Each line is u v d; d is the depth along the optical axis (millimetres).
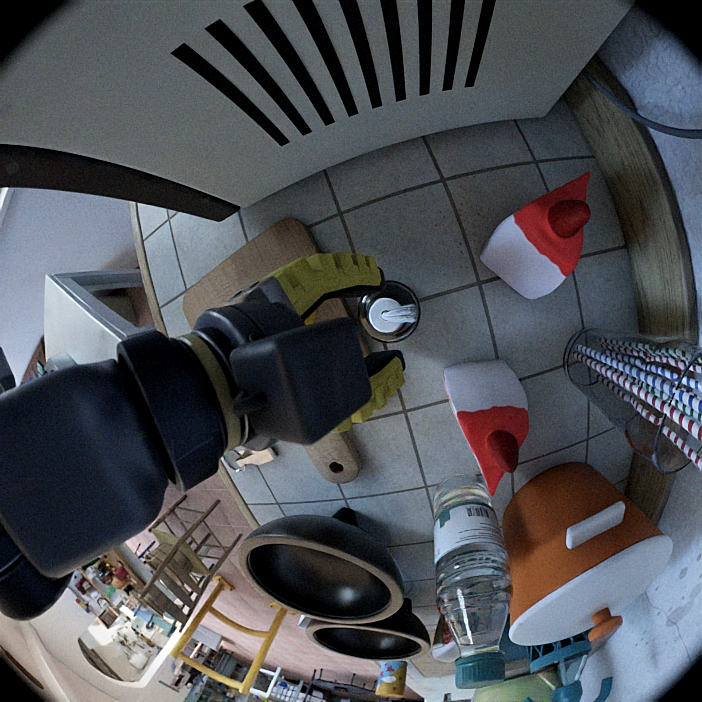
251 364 55
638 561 92
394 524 309
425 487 287
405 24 62
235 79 79
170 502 1865
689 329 114
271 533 240
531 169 185
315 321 246
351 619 267
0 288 493
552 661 138
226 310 76
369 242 236
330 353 59
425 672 477
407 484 290
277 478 326
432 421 266
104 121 60
